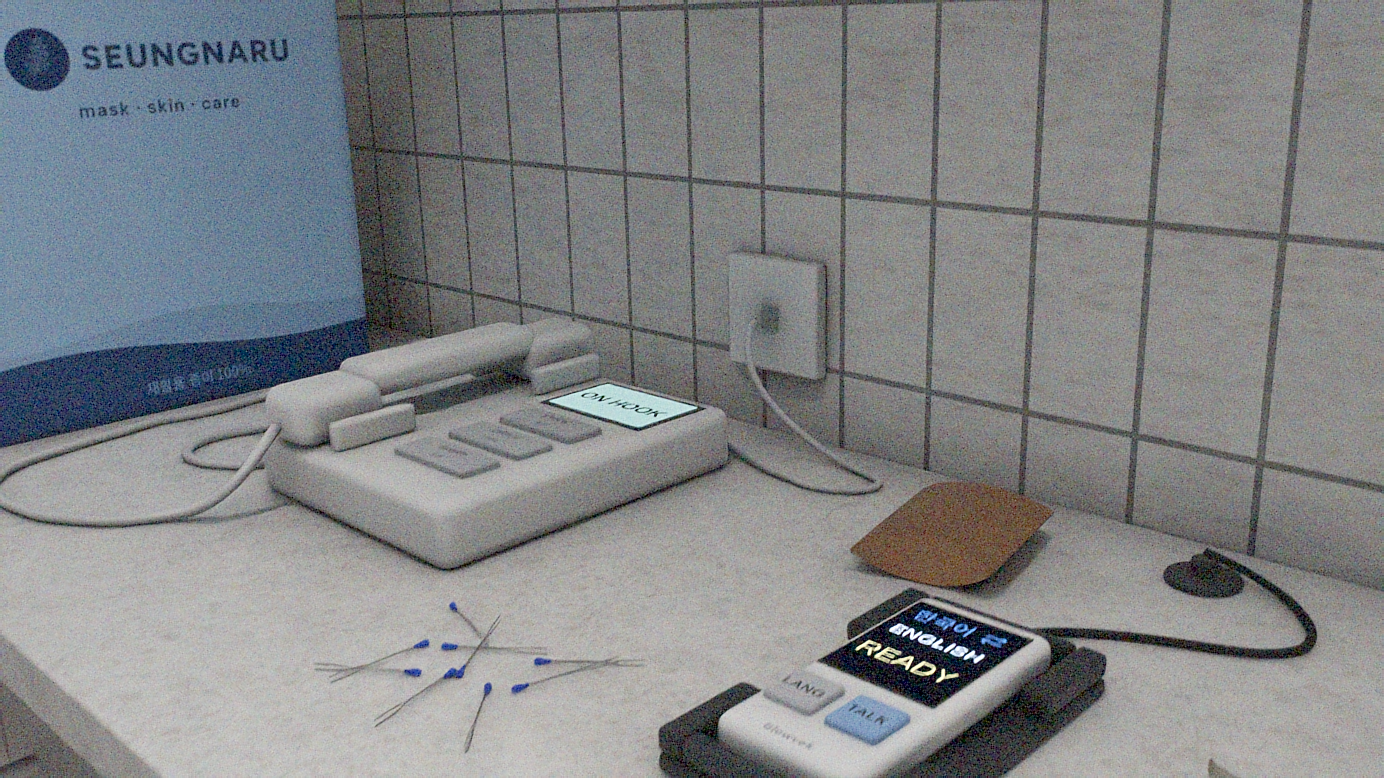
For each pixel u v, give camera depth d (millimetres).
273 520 674
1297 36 540
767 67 745
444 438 684
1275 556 595
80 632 554
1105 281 625
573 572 601
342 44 1054
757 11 741
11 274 788
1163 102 586
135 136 824
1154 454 627
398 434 690
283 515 680
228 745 464
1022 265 655
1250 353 583
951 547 570
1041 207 641
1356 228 540
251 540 648
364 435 673
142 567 619
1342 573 575
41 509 698
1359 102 529
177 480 737
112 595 589
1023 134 639
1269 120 555
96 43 797
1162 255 602
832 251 740
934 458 721
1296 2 537
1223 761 439
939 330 700
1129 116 599
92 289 823
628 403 734
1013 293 662
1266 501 592
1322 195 547
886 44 684
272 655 529
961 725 436
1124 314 622
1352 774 429
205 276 873
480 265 985
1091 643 522
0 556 637
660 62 804
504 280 968
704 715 442
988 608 554
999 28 636
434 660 522
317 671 515
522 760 450
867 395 745
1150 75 588
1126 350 625
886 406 737
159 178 839
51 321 809
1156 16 580
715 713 443
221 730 474
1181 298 600
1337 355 556
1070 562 598
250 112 873
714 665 512
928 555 577
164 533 660
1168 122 586
